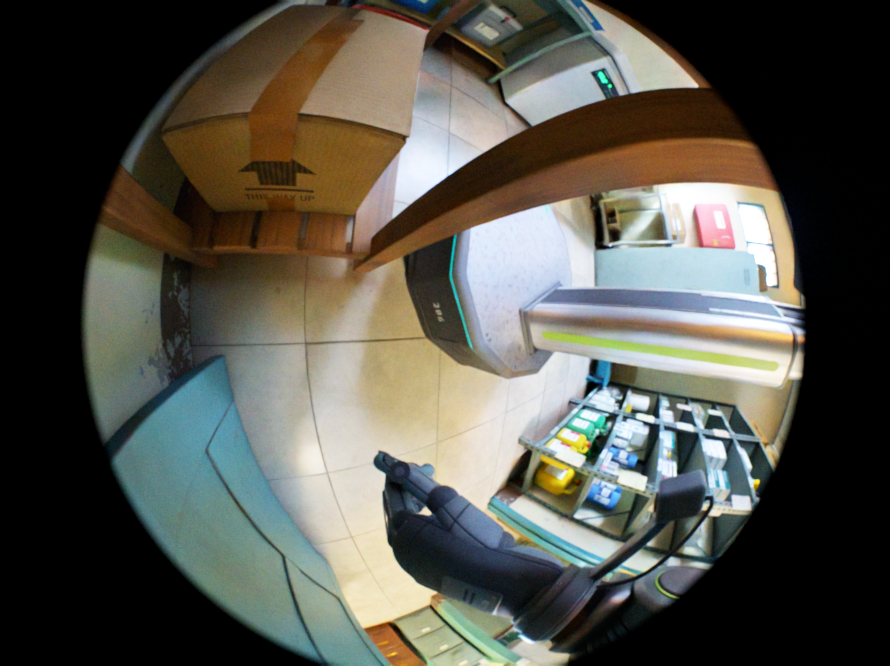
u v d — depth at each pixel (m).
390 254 0.334
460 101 0.627
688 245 1.061
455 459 0.775
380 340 0.560
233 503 0.152
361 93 0.114
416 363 0.631
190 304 0.248
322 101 0.097
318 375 0.462
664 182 0.060
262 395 0.374
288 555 0.202
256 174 0.146
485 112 0.723
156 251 0.107
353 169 0.194
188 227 0.142
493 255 0.419
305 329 0.439
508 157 0.115
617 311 0.328
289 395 0.417
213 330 0.294
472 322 0.401
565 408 1.509
